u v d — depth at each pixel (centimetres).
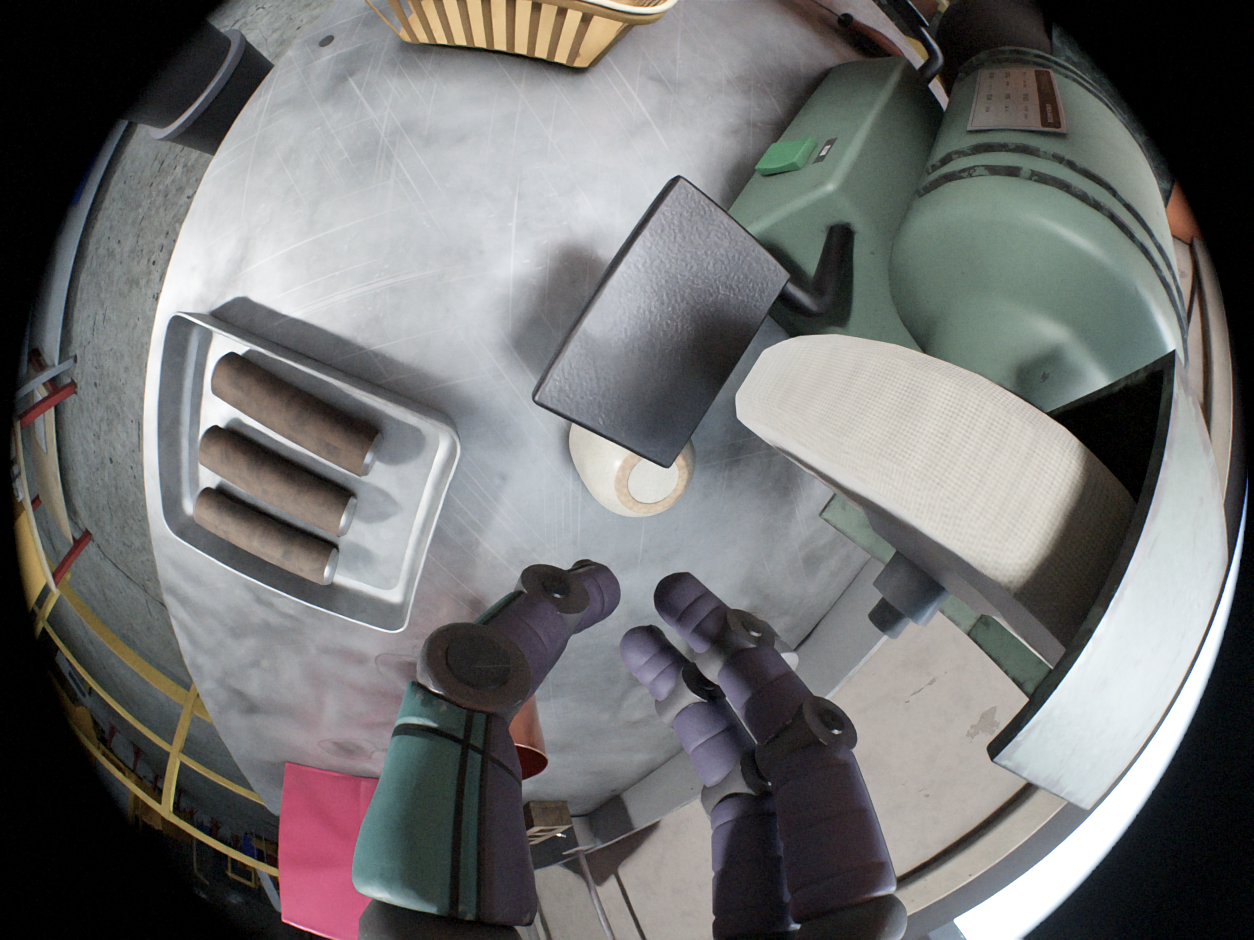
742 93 14.9
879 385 5.8
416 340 16.6
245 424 14.1
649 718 38.4
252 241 10.7
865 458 5.8
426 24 6.7
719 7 11.1
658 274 9.7
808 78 14.8
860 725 33.5
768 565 31.9
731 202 18.2
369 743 28.2
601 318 9.8
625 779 47.3
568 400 10.5
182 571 14.8
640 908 35.9
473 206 14.7
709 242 9.7
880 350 6.0
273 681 21.4
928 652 31.2
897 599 10.6
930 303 10.8
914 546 9.3
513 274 16.9
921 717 27.8
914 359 5.4
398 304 15.6
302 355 14.1
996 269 6.7
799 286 11.9
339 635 21.8
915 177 11.6
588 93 13.3
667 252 9.5
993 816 12.7
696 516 26.7
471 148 13.3
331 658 22.4
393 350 16.4
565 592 5.8
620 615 28.8
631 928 33.1
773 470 27.3
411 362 17.0
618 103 14.0
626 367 10.6
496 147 13.6
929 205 8.1
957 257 8.0
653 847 44.2
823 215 12.7
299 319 13.8
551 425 20.8
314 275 13.2
